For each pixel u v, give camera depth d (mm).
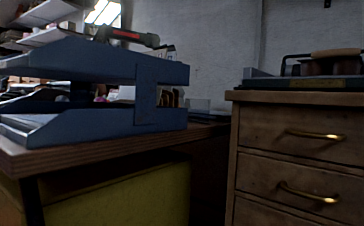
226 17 1156
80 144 320
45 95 656
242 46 1102
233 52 1132
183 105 1208
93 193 485
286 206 447
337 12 858
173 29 1385
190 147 1307
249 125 491
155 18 1484
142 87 412
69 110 314
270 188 463
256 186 482
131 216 577
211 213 1218
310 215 420
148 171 616
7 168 261
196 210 1281
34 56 276
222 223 1176
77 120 324
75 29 2178
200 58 1260
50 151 283
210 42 1218
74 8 2090
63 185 474
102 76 361
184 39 1331
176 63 487
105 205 512
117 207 539
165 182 677
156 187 646
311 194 386
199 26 1263
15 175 254
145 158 710
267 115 467
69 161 303
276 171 456
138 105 407
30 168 266
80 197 462
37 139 285
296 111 432
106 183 510
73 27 1991
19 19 2502
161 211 671
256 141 481
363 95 354
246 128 496
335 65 517
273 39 1008
